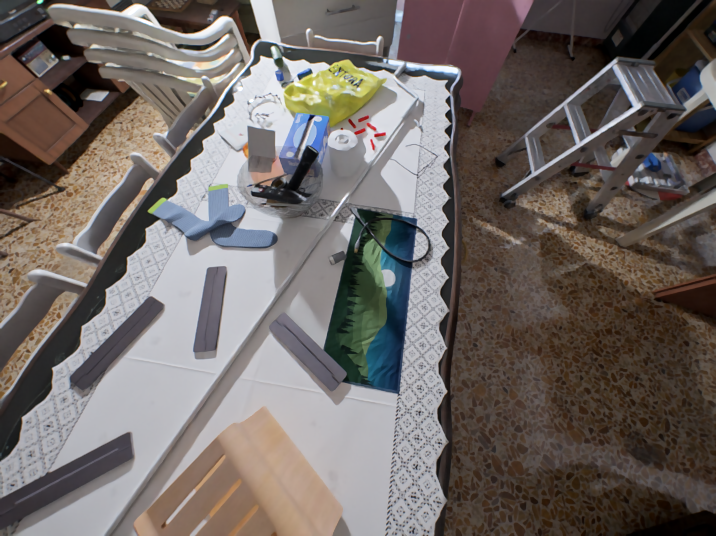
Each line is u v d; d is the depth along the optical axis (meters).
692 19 2.279
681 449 1.205
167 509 0.400
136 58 0.981
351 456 0.509
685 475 1.161
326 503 0.444
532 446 1.189
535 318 1.461
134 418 0.524
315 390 0.558
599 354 1.384
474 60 1.771
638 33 2.420
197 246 0.705
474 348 1.375
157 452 0.501
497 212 1.791
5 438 0.504
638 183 1.912
